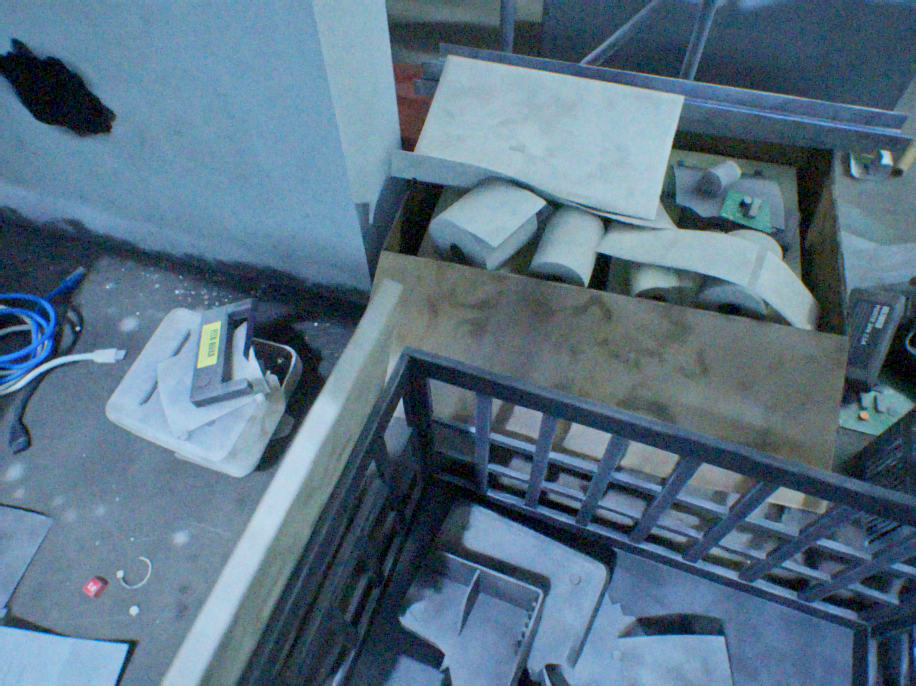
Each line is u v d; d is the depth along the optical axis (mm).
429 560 579
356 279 786
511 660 524
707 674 527
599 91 705
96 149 725
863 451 700
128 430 733
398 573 630
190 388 642
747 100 707
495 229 602
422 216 747
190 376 648
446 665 523
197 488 693
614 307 585
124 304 835
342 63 569
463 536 604
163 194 758
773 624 598
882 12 885
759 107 710
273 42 535
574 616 550
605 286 684
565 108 711
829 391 550
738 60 995
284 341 798
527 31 1167
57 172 785
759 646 588
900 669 551
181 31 554
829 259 633
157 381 669
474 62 731
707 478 552
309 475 296
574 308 589
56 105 719
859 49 932
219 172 695
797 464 411
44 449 722
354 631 543
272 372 743
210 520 673
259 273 840
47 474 705
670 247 622
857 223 880
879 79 958
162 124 658
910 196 916
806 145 703
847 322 572
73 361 787
